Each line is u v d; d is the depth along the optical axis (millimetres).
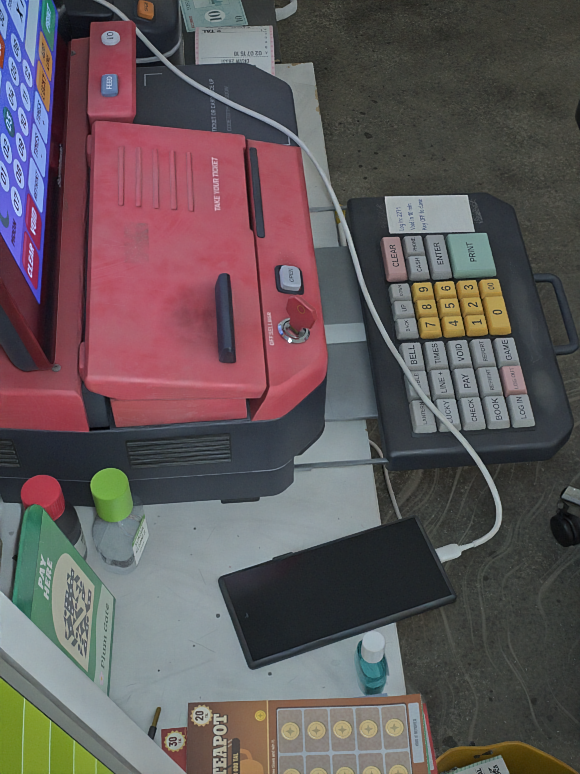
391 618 807
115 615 817
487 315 939
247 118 957
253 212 858
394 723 740
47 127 816
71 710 441
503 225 1012
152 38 1019
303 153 1108
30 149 764
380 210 1020
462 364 905
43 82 826
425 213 1018
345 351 941
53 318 751
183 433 786
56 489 772
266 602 814
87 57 950
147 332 763
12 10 777
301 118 1139
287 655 792
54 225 792
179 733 760
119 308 770
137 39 1017
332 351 941
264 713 744
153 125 951
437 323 929
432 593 818
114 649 802
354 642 806
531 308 955
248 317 789
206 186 859
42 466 814
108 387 739
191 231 827
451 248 979
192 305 785
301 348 789
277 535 857
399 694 783
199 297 791
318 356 788
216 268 810
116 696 781
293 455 837
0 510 869
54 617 707
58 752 429
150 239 815
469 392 888
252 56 1168
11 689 400
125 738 494
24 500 767
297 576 826
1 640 393
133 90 903
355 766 724
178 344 762
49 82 843
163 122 953
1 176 692
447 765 1272
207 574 837
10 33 763
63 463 809
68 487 842
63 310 785
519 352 926
